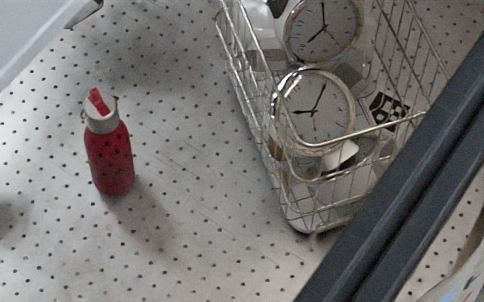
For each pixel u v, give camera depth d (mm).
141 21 1735
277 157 1558
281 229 1549
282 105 1291
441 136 585
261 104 1633
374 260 556
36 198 1571
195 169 1598
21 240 1537
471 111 602
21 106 1651
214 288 1502
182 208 1565
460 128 597
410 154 578
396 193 566
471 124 589
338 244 551
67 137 1624
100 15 1740
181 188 1582
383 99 1662
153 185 1584
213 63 1694
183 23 1733
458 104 594
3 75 586
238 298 1495
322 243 1538
